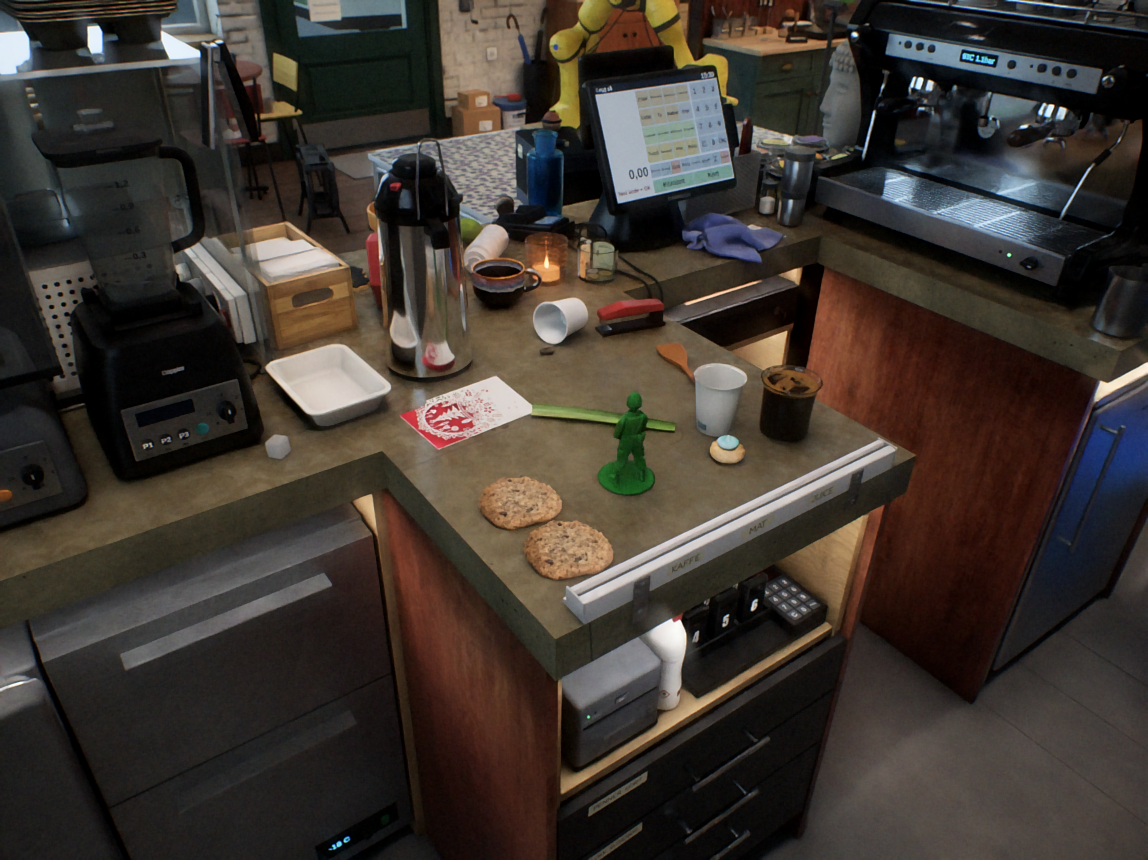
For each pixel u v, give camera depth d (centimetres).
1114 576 245.9
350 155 616.0
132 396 117.6
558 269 184.8
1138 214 173.7
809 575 154.2
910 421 206.2
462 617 123.6
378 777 168.0
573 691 121.9
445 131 664.1
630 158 184.9
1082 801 194.9
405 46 620.1
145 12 131.7
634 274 189.0
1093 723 212.9
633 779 130.5
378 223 137.1
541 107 679.7
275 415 138.6
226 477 124.4
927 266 195.4
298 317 156.4
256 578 130.5
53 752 115.8
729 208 222.8
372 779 167.2
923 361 198.2
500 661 116.3
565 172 260.7
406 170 132.6
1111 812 192.7
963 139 204.5
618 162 183.3
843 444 134.0
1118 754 205.5
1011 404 183.5
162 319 121.9
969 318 185.3
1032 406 179.8
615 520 117.5
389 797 173.4
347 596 142.4
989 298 181.1
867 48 200.2
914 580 220.1
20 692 112.1
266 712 143.5
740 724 143.8
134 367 116.6
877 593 232.0
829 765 201.8
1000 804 194.0
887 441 134.9
